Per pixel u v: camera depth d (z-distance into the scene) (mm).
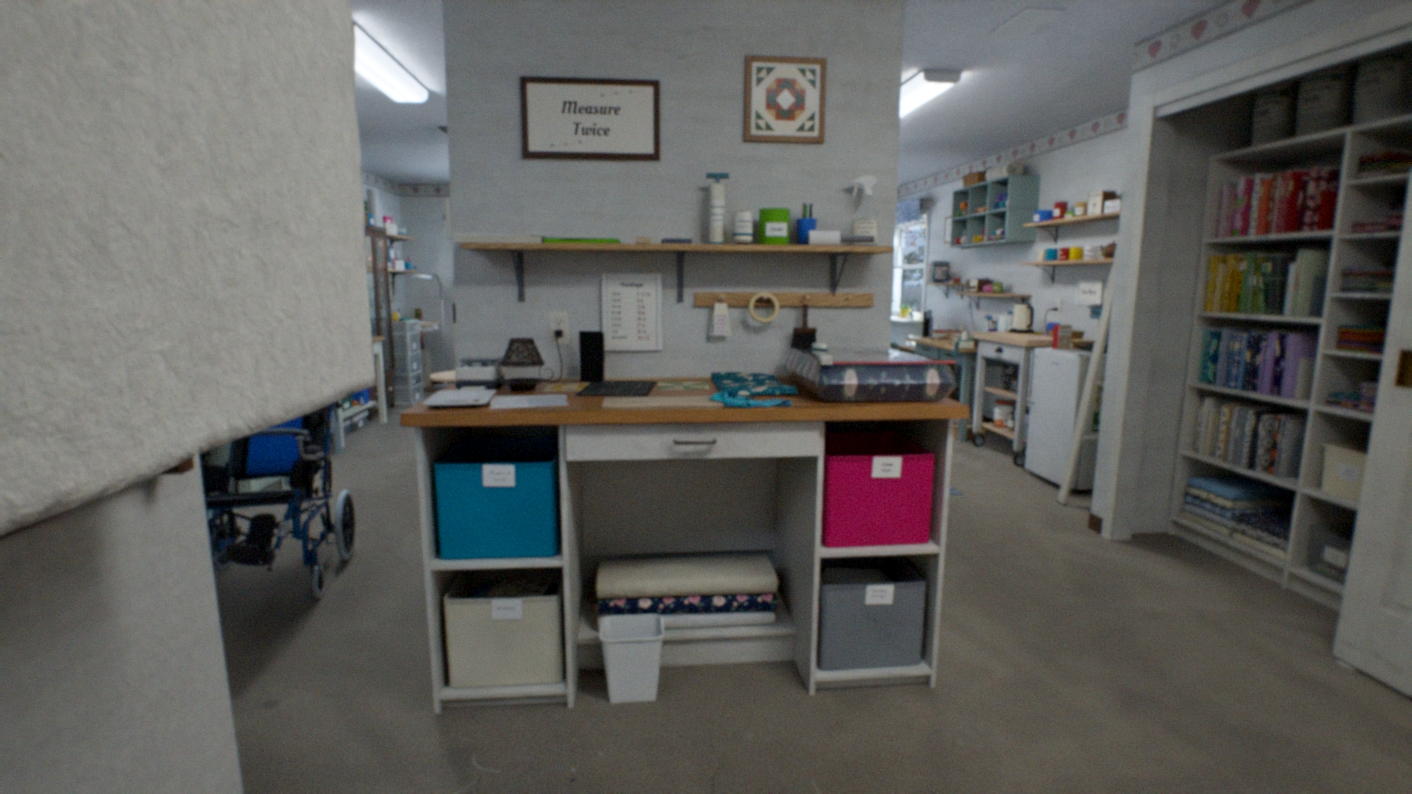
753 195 2389
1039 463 4321
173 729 706
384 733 1882
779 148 2372
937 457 2054
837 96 2362
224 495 2527
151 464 326
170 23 344
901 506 2042
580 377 2332
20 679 526
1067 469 3829
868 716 1975
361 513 3680
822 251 2247
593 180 2329
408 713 1973
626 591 2187
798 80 2327
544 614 1988
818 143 2378
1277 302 2889
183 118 354
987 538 3364
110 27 302
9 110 250
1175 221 3182
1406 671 2019
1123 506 3312
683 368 2464
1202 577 2904
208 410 382
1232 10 2594
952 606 2653
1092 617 2560
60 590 568
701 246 2203
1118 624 2505
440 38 3155
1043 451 4277
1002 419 5076
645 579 2208
